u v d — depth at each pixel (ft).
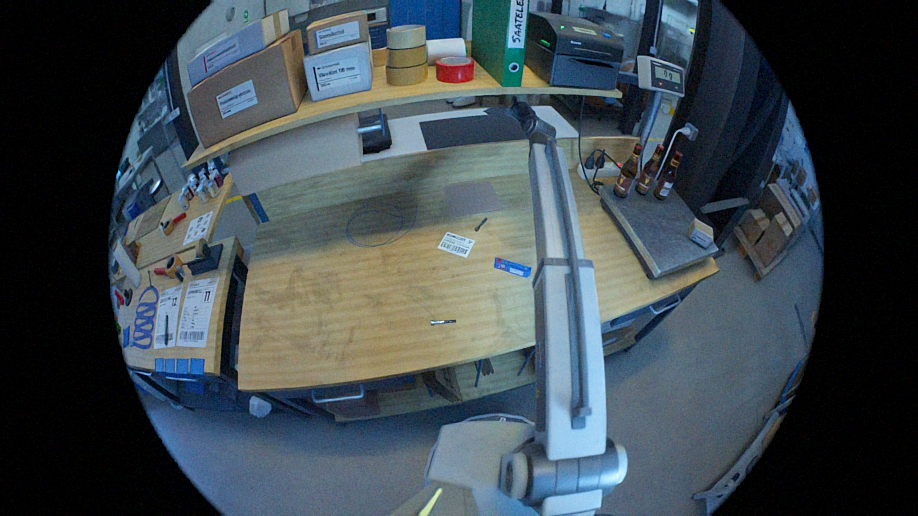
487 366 4.642
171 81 4.024
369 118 5.401
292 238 3.350
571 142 3.878
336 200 3.659
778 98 2.700
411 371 2.481
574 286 1.519
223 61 1.361
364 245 3.295
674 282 3.052
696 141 4.281
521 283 3.043
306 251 3.233
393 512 0.535
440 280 3.048
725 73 2.868
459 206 3.681
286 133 2.270
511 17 1.726
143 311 2.412
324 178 3.355
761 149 4.364
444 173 3.813
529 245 3.343
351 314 2.784
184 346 2.305
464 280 3.054
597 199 3.860
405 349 2.597
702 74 3.448
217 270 3.011
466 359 2.561
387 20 14.253
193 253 3.162
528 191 3.894
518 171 4.086
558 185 1.895
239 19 7.282
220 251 3.146
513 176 4.077
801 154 8.693
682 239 3.087
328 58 1.851
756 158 4.662
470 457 1.628
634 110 10.051
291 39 1.708
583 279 1.639
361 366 2.475
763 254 6.296
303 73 2.170
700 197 4.571
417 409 4.417
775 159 6.680
